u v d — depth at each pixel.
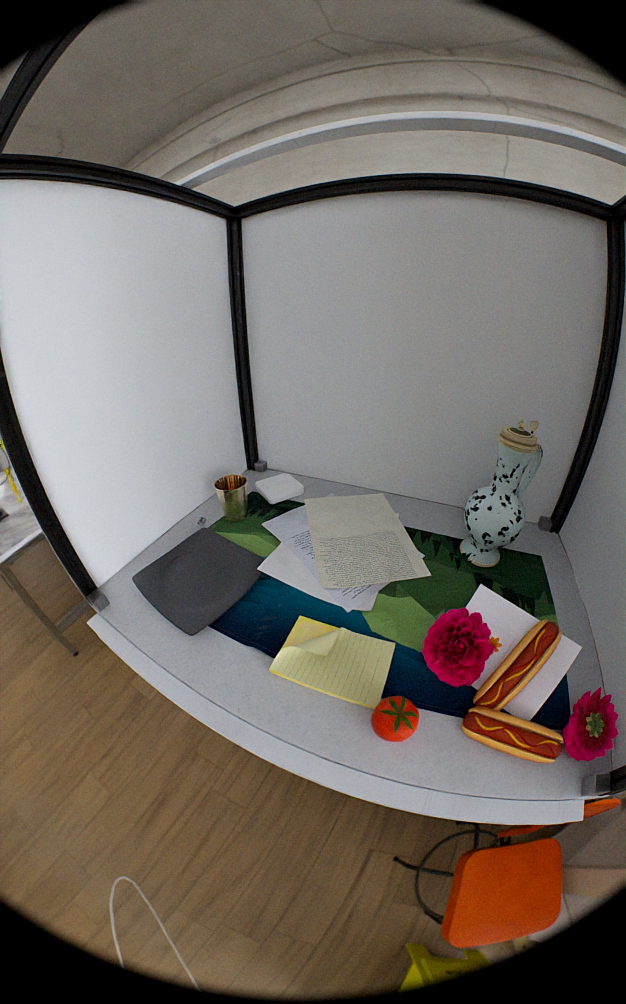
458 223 0.372
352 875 0.368
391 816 0.551
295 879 0.364
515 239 0.337
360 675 0.326
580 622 0.330
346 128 0.222
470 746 0.223
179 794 0.613
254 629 0.406
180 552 0.541
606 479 0.367
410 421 0.630
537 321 0.399
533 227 0.304
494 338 0.460
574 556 0.442
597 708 0.182
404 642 0.373
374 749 0.244
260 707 0.299
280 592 0.470
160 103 0.485
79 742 0.690
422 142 0.519
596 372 0.375
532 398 0.475
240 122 0.648
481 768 0.195
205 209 0.448
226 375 0.705
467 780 0.187
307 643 0.350
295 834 0.519
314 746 0.253
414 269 0.463
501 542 0.434
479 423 0.557
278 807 0.610
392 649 0.356
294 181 0.779
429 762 0.218
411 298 0.498
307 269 0.552
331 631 0.374
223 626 0.410
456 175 0.299
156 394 0.523
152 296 0.441
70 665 1.010
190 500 0.680
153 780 0.641
